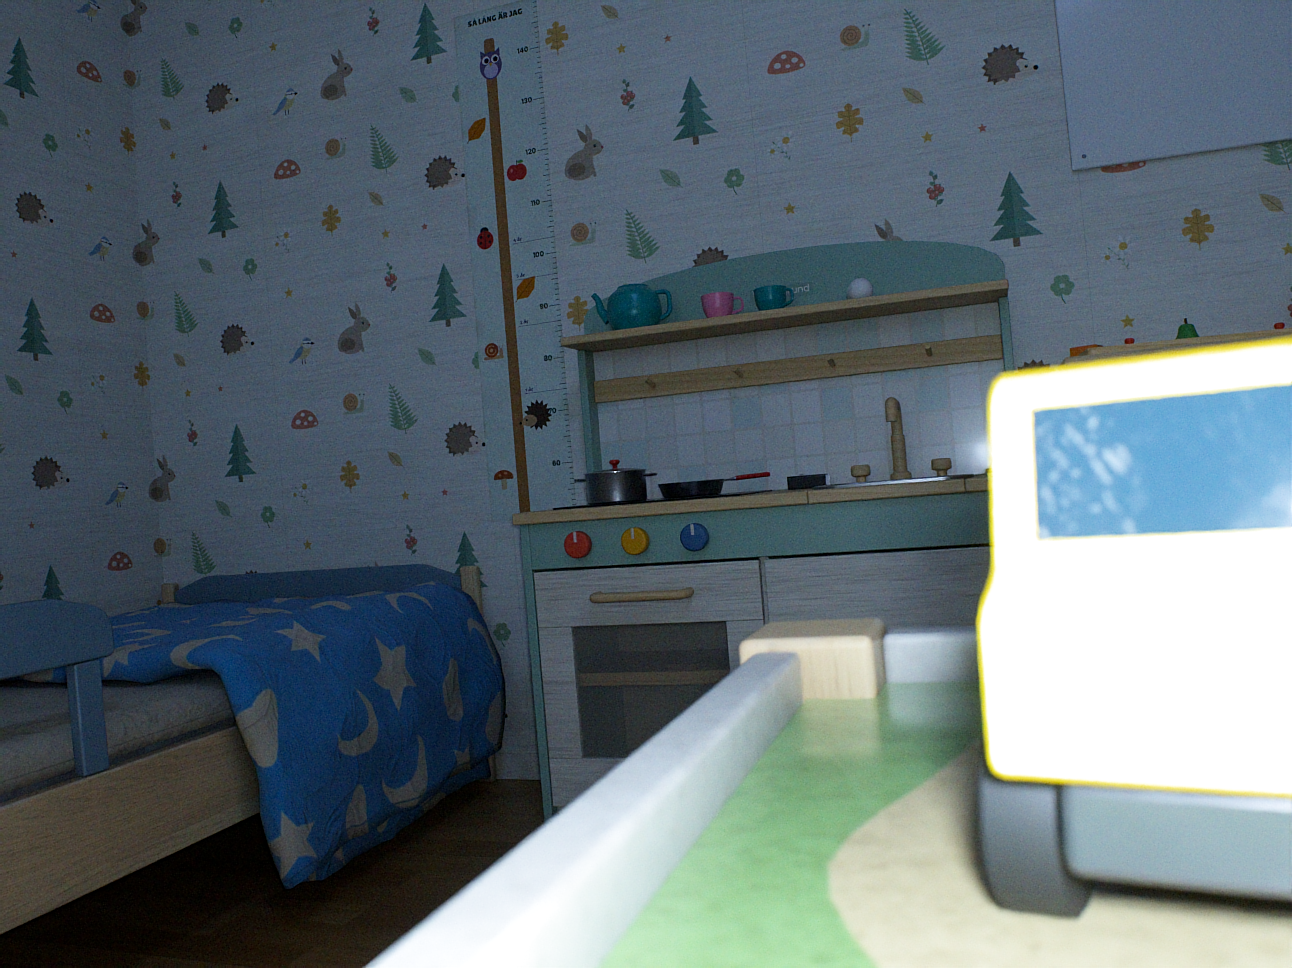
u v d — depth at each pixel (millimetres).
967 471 1687
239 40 2173
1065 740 148
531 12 1952
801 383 1772
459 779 1805
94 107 2165
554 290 1947
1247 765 134
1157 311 1616
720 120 1839
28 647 1047
